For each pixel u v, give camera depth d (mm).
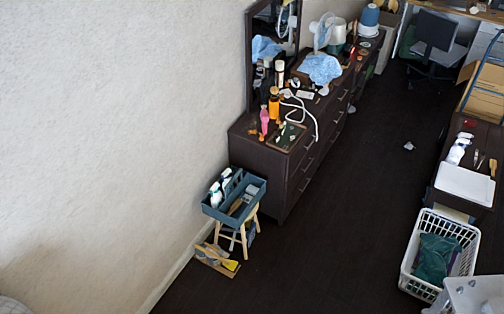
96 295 2019
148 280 2454
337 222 3099
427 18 3720
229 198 2547
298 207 3201
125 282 2224
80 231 1742
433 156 3614
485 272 2798
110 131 1688
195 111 2240
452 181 2777
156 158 2064
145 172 2022
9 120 1257
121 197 1918
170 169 2224
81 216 1714
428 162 3560
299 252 2911
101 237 1889
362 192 3313
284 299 2657
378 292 2694
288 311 2599
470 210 2748
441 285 2608
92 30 1420
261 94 2683
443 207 3015
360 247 2942
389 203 3233
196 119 2281
